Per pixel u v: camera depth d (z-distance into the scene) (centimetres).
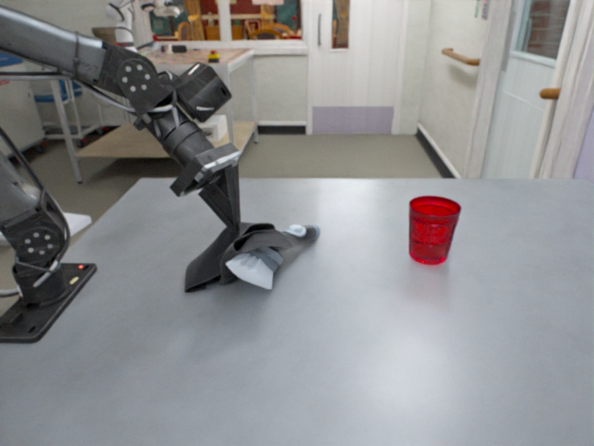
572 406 47.7
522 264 73.6
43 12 437.3
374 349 56.1
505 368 52.8
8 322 58.9
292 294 66.9
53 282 63.1
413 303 64.5
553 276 70.3
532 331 58.7
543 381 50.9
